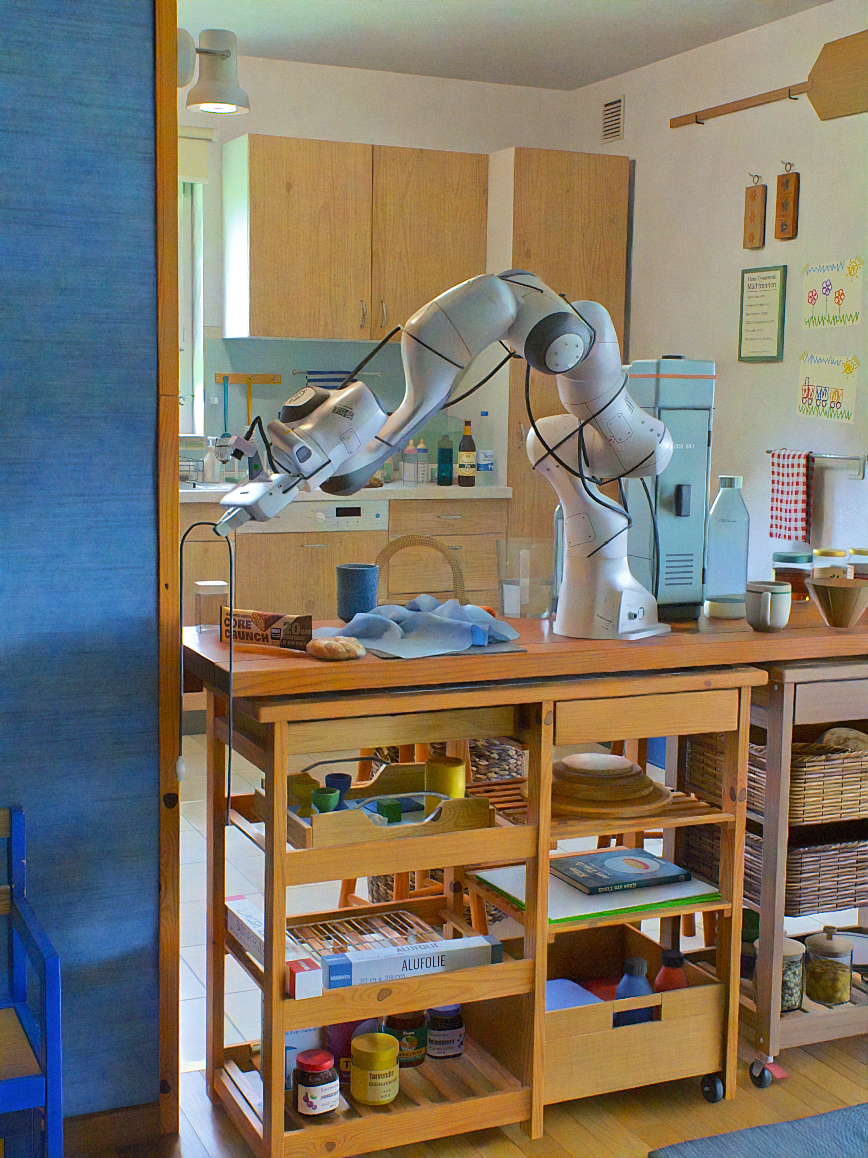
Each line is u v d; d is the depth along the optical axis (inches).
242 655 97.77
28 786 98.91
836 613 113.21
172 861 103.25
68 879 100.68
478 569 237.10
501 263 237.13
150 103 97.13
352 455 92.44
